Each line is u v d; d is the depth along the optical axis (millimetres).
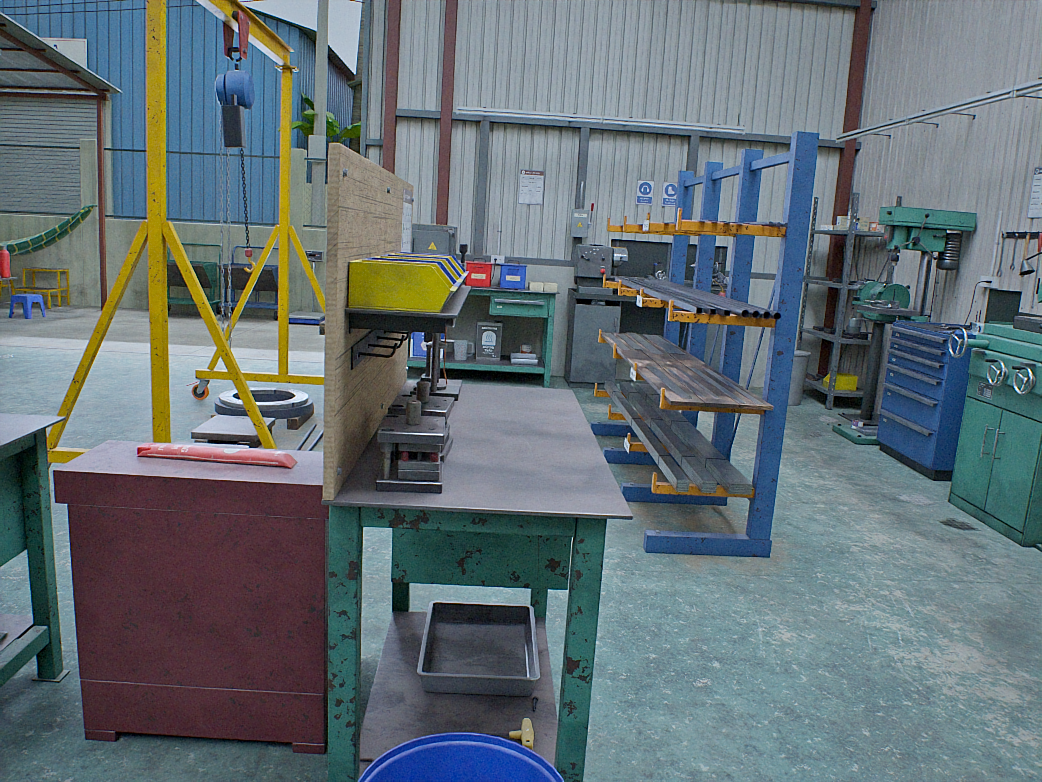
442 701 1892
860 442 5475
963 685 2402
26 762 1801
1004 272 5007
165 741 1926
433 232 6699
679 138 7201
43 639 2077
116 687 1876
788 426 5923
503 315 7365
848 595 3023
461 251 2026
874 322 6006
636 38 7040
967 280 5417
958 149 5581
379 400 1735
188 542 1810
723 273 7289
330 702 1365
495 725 1810
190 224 10613
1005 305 4166
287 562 1825
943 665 2520
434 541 1765
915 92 6215
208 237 10653
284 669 1877
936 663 2531
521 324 7386
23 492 2028
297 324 10074
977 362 4035
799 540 3582
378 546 3235
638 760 1980
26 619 2119
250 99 4206
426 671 2000
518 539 1769
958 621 2841
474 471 1462
